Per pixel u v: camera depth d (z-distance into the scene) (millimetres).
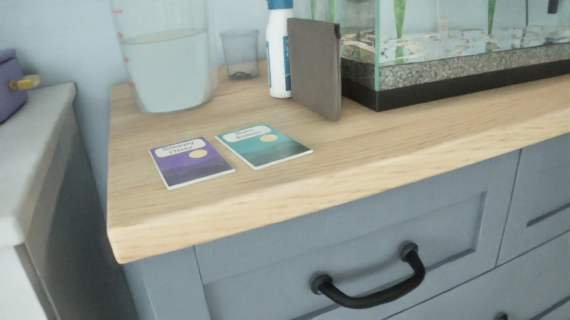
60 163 450
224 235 283
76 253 425
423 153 324
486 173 384
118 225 254
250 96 499
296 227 318
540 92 441
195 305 311
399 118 391
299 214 300
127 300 733
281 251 322
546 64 483
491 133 348
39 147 343
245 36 702
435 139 338
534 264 500
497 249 445
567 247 523
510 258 466
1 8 543
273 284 343
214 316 333
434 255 413
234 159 333
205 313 318
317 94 405
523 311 561
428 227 391
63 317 314
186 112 461
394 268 395
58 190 412
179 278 296
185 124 423
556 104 400
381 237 370
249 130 384
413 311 426
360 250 366
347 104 442
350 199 312
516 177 408
